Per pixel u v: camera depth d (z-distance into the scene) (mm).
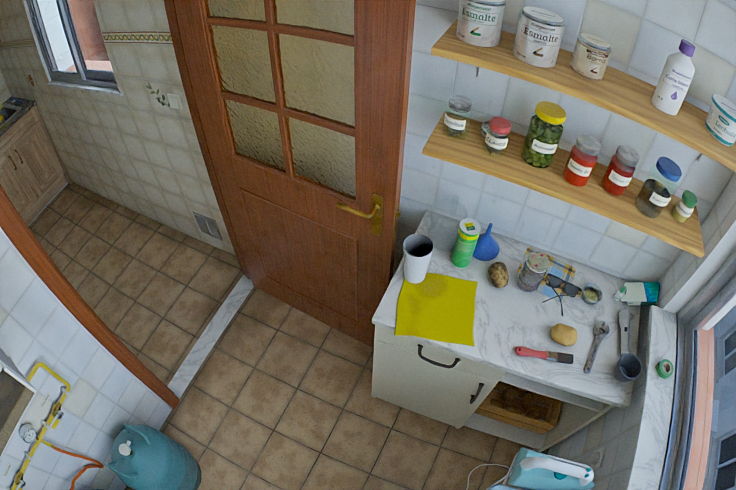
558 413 1677
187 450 1662
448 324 1285
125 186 2545
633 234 1234
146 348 2121
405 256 1289
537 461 925
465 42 888
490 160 1093
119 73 1694
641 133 978
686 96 824
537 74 808
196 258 2519
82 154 2516
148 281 2401
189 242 2597
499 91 1106
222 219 2279
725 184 920
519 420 1723
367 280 1719
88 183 2833
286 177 1501
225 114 1423
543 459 921
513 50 857
